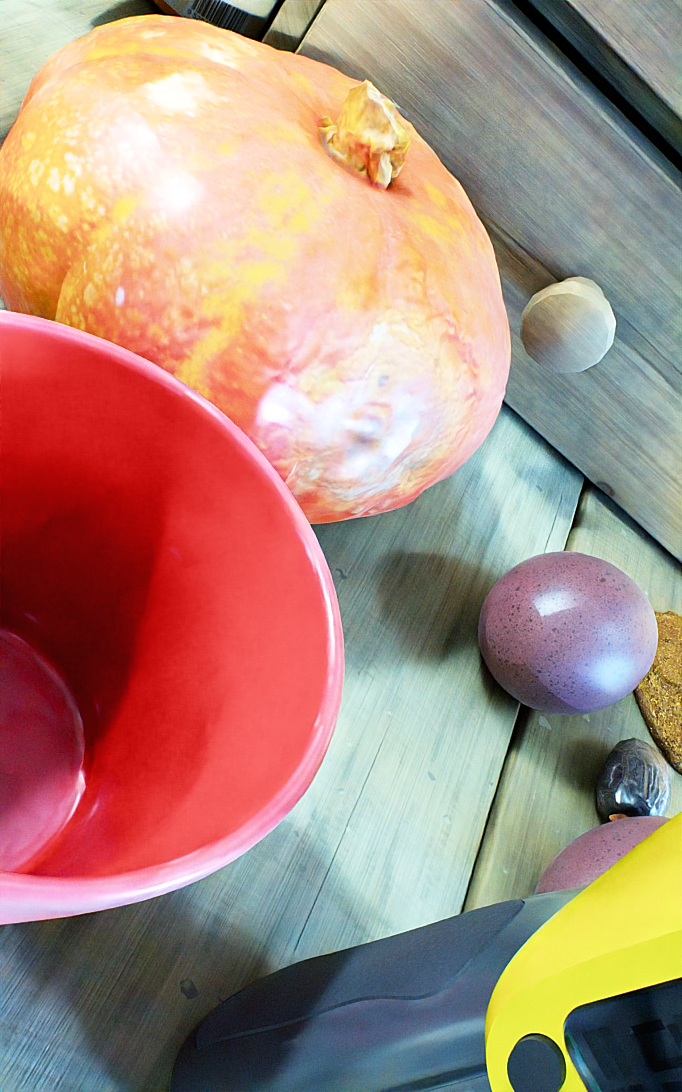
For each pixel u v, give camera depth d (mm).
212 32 264
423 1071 155
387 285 249
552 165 365
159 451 188
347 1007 171
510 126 361
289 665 176
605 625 298
